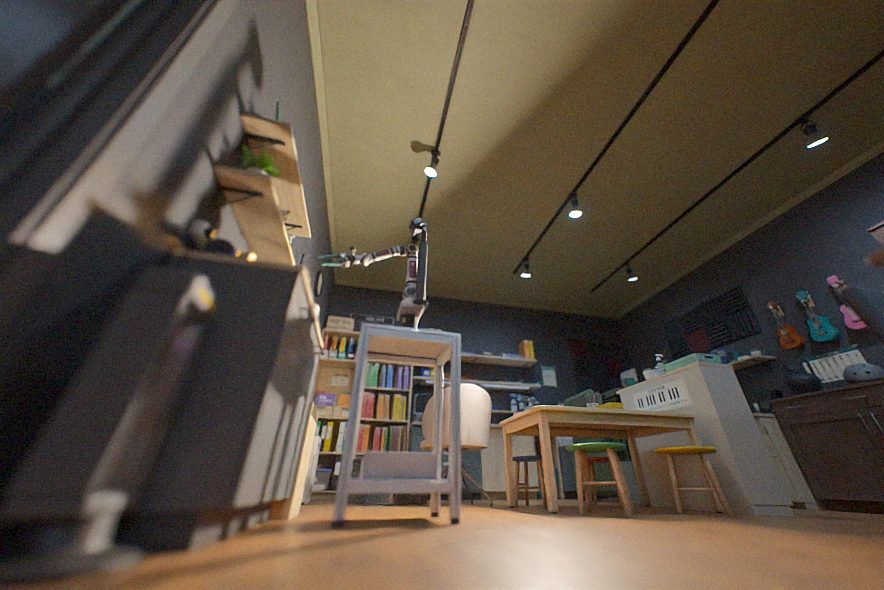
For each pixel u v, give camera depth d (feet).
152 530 2.600
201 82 3.857
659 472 8.564
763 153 10.506
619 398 11.533
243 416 3.069
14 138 2.508
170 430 2.895
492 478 12.546
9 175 2.335
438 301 17.725
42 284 2.393
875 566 2.335
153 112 3.136
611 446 5.920
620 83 8.658
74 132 2.648
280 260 5.985
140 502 2.646
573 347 18.342
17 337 2.287
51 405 2.585
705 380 7.717
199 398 3.053
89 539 2.088
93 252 2.741
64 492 2.030
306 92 7.848
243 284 3.649
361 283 16.995
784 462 9.918
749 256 13.332
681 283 16.148
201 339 3.057
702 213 12.752
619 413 7.184
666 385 8.663
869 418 8.732
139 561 2.259
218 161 4.394
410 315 5.941
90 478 2.081
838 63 8.394
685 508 7.811
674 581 1.762
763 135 9.979
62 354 2.606
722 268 14.303
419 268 6.185
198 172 3.988
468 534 3.345
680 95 8.936
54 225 2.377
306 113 8.056
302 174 8.384
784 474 9.766
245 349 3.343
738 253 13.750
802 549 2.904
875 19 7.658
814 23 7.684
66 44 2.895
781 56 8.216
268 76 5.632
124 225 3.006
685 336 15.414
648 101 9.062
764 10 7.449
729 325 13.588
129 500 2.377
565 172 11.097
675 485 6.370
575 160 10.688
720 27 7.678
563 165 10.856
